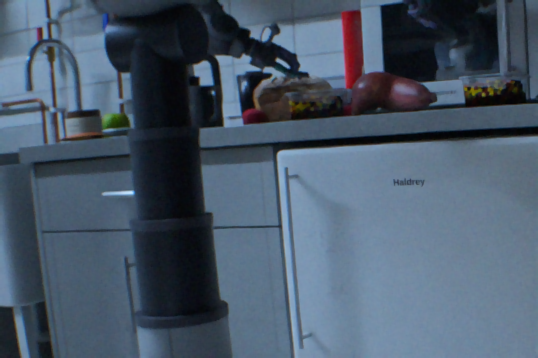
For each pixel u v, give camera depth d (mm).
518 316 1439
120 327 1781
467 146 1419
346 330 1553
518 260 1423
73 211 1774
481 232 1436
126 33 1214
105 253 1761
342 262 1532
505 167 1404
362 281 1525
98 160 1728
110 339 1797
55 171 1775
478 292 1456
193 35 1234
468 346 1478
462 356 1485
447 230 1455
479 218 1433
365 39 1666
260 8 2184
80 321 1819
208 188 1644
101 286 1780
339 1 2107
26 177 1862
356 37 1923
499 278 1439
